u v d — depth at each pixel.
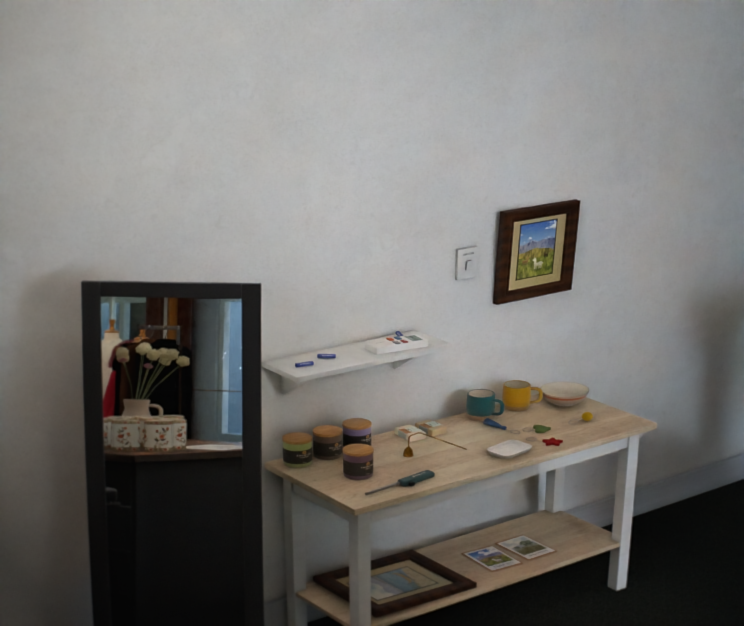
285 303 4.343
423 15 4.364
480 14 4.491
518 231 4.795
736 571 5.118
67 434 4.010
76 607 4.170
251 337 3.757
